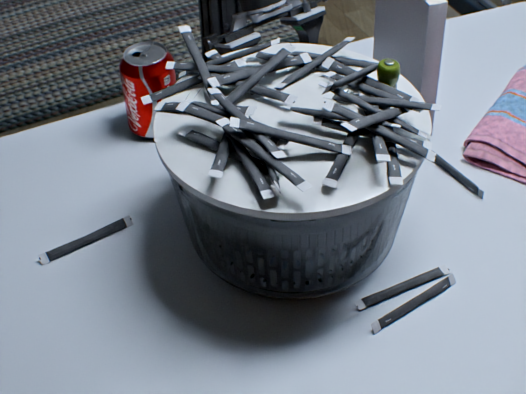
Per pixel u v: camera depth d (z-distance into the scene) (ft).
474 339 2.522
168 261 2.816
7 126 7.819
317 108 2.548
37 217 2.997
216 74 2.664
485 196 3.012
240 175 2.356
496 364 2.445
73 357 2.517
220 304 2.667
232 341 2.553
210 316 2.631
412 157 2.413
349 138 2.417
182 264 2.804
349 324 2.589
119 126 3.392
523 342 2.502
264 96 2.565
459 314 2.601
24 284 2.750
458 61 3.691
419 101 2.623
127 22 9.206
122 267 2.800
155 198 3.056
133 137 3.334
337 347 2.523
